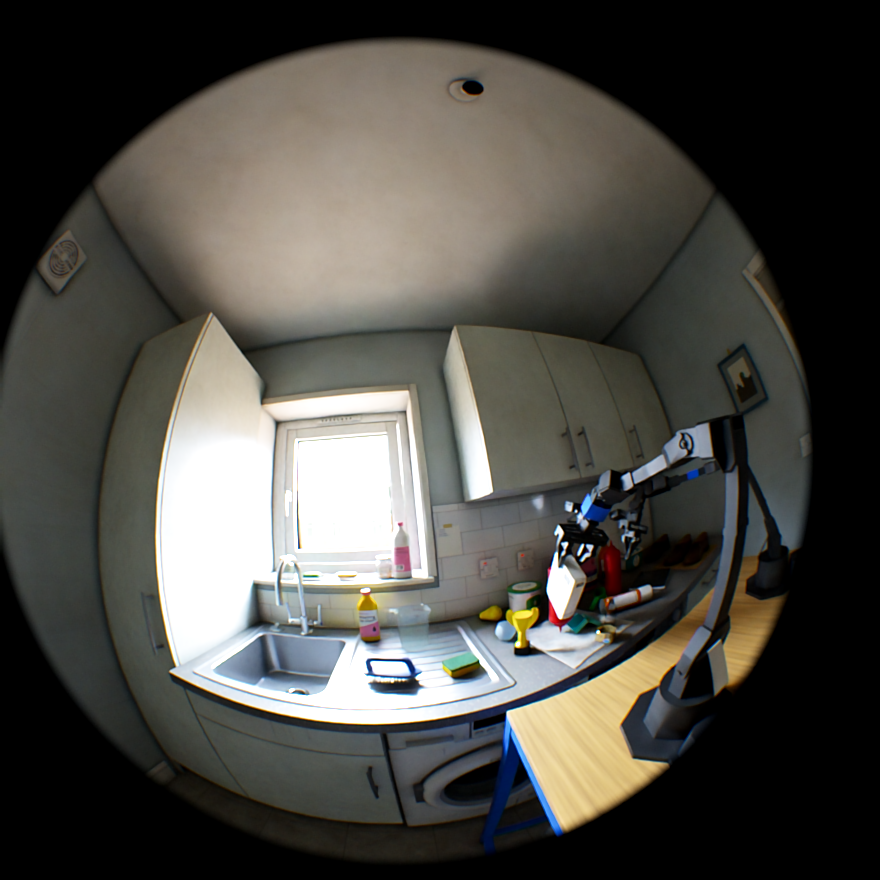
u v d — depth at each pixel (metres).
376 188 0.544
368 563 1.150
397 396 1.244
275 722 0.292
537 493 1.071
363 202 0.598
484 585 0.940
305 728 0.297
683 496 0.770
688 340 0.608
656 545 0.786
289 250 0.747
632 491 0.310
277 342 1.291
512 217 0.641
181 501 0.553
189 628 0.427
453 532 1.011
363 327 1.298
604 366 0.954
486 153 0.376
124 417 0.523
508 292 1.066
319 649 0.719
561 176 0.382
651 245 0.486
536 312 1.188
